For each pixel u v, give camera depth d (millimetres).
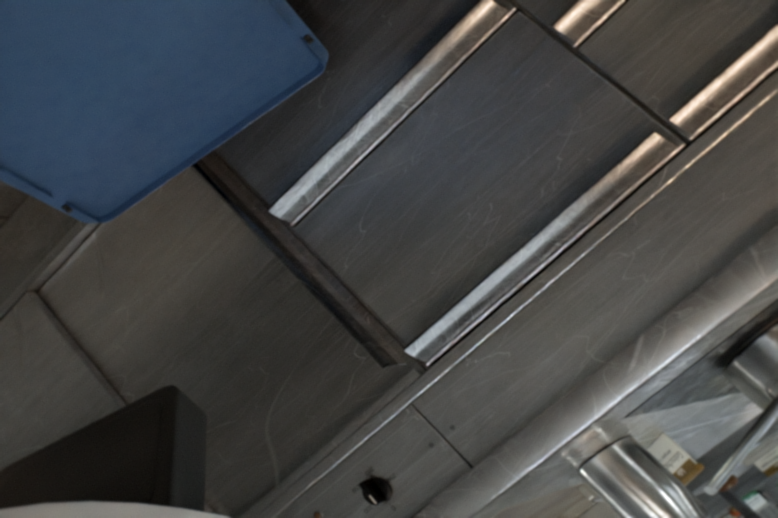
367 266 1567
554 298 1436
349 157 1573
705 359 1436
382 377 1573
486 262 1483
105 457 100
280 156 1645
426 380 1516
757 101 1328
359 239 1575
